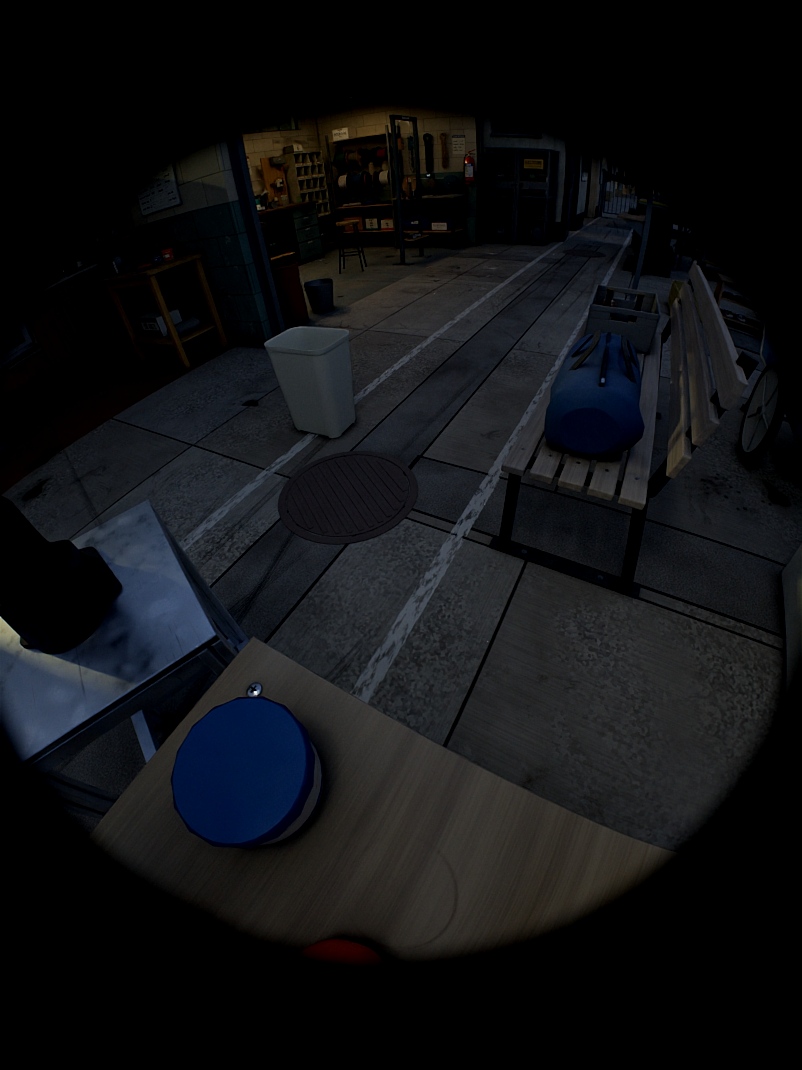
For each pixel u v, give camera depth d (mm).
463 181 5365
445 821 246
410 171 5600
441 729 1035
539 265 4696
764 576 1246
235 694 321
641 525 1086
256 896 219
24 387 3389
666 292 3746
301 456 2005
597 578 1317
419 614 1291
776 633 1089
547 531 1498
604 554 1395
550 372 2443
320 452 2015
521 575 1375
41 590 467
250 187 2391
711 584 1255
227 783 219
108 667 497
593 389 947
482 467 1811
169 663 497
